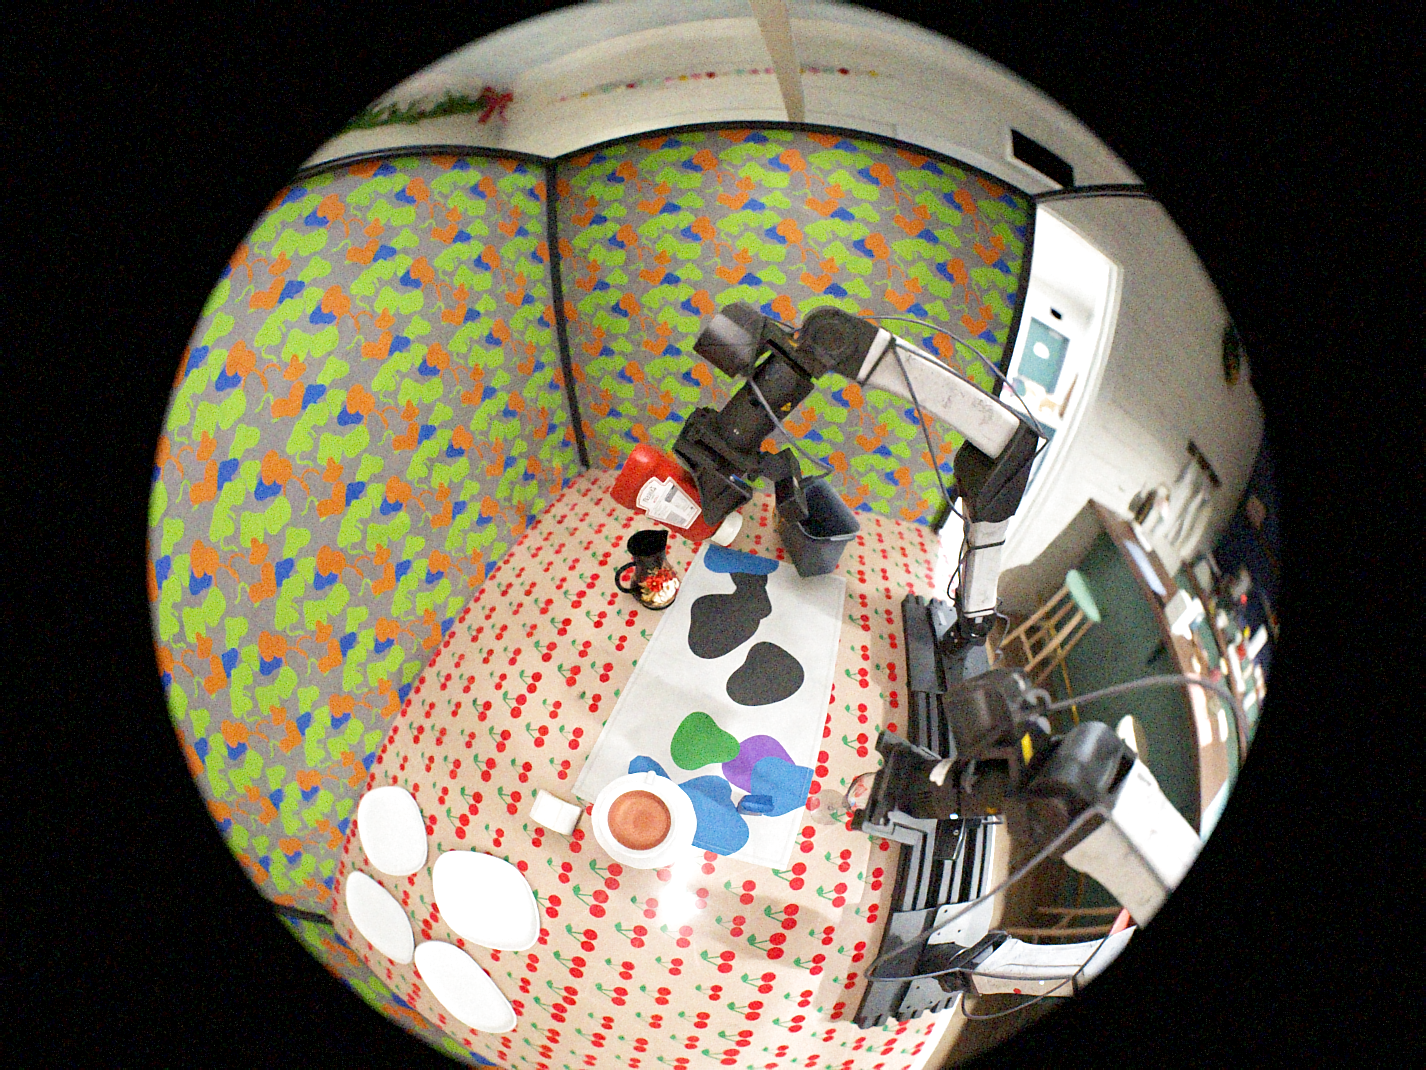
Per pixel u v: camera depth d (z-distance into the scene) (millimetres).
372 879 175
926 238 394
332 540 302
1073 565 1261
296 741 184
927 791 202
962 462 339
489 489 666
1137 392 543
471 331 471
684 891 318
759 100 381
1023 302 382
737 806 412
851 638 628
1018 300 387
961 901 235
